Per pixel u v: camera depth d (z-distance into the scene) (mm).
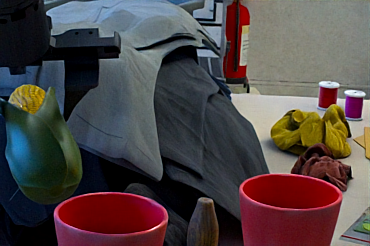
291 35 4823
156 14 1283
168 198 1052
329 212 937
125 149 946
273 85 4889
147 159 960
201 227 755
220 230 1108
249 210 945
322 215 932
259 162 1188
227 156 1144
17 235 1012
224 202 1061
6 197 980
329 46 4842
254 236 952
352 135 1503
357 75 4887
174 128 1105
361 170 1341
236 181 1134
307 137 1364
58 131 810
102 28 1188
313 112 1468
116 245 844
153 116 1002
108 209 940
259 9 4782
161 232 871
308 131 1366
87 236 845
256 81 4882
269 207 926
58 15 1357
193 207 1062
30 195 792
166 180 1108
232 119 1192
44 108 829
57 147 792
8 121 833
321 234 943
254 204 936
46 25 771
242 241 1080
